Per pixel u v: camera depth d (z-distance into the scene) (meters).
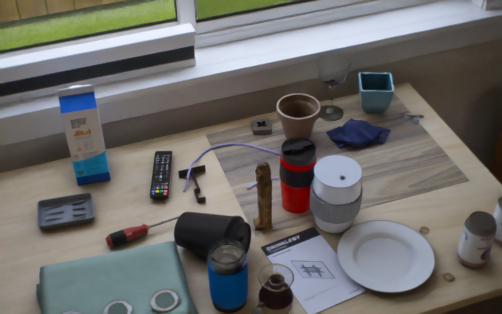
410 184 1.775
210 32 1.970
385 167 1.824
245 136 1.931
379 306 1.501
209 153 1.884
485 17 2.077
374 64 2.091
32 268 1.602
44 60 1.773
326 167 1.591
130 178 1.818
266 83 2.008
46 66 1.784
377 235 1.640
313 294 1.526
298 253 1.614
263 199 1.591
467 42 2.154
